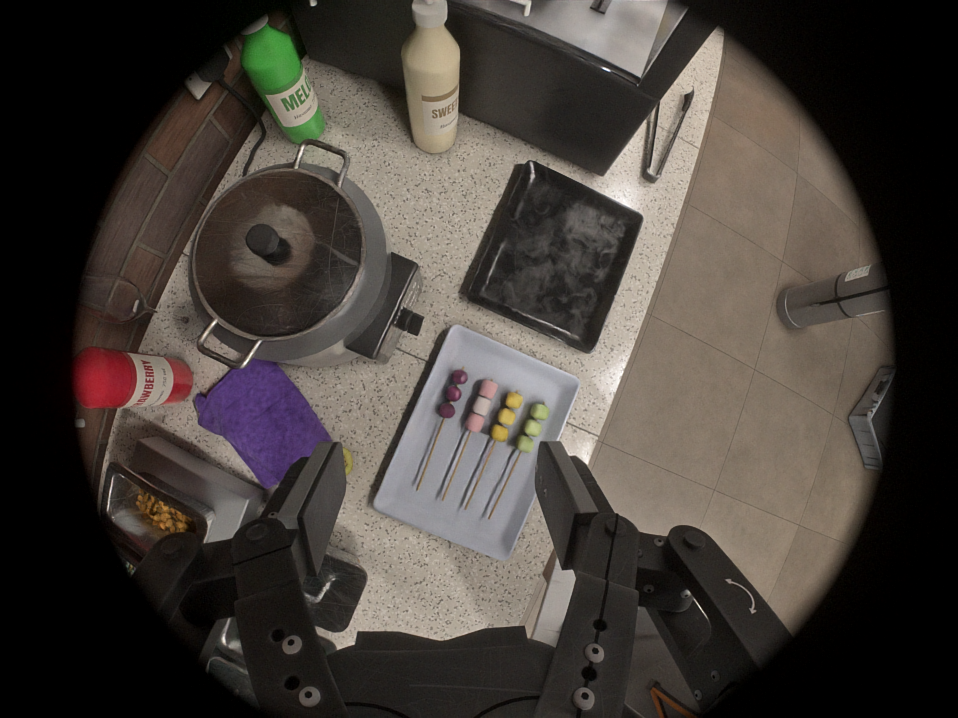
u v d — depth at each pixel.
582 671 0.051
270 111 0.474
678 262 1.580
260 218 0.376
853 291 1.205
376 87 0.571
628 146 0.609
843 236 1.710
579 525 0.092
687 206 1.605
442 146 0.555
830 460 1.607
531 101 0.485
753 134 1.684
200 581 0.067
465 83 0.497
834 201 1.722
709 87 0.640
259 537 0.073
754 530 1.539
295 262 0.377
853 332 1.672
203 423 0.495
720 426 1.551
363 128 0.565
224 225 0.375
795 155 1.710
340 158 0.558
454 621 0.530
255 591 0.062
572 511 0.092
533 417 0.547
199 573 0.068
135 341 0.519
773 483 1.563
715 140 1.651
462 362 0.551
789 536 1.558
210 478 0.468
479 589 0.537
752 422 1.569
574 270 0.578
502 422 0.529
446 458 0.540
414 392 0.546
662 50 0.334
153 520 0.441
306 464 0.102
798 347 1.621
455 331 0.539
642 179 0.607
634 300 0.590
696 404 1.545
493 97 0.505
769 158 1.683
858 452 1.633
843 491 1.609
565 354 0.573
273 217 0.378
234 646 0.442
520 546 0.547
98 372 0.335
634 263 0.594
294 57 0.407
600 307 0.571
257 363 0.504
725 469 1.541
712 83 0.642
